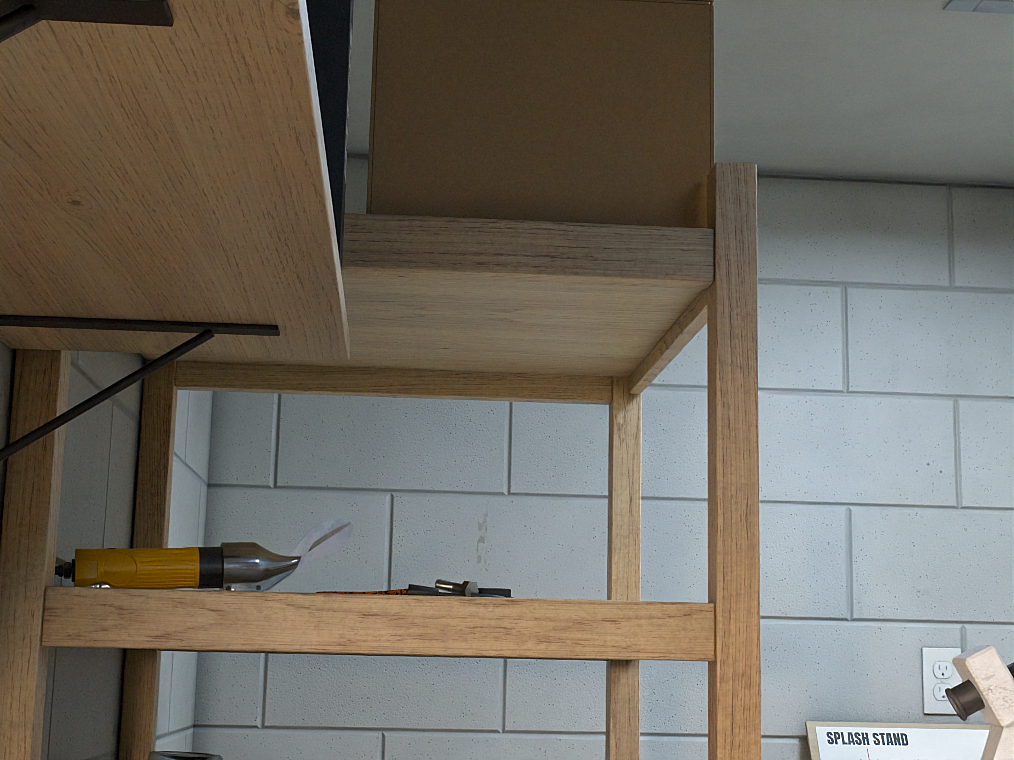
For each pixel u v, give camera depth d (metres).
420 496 2.640
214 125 0.716
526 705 2.590
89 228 0.894
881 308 2.769
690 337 1.613
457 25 1.411
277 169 0.778
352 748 2.555
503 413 2.678
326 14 1.236
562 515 2.654
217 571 1.437
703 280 1.337
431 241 1.324
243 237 0.906
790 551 2.674
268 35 0.611
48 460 1.260
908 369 2.752
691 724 2.606
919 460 2.723
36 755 1.237
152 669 1.848
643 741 2.595
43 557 1.246
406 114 1.391
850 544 2.685
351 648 1.256
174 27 0.605
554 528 2.649
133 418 1.865
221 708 2.550
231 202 0.837
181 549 1.440
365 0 2.105
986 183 2.829
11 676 1.227
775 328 2.746
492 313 1.620
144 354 1.882
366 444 2.649
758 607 1.285
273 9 0.586
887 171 2.778
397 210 1.374
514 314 1.622
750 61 2.288
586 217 1.387
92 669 1.665
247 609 1.255
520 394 1.949
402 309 1.610
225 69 0.647
